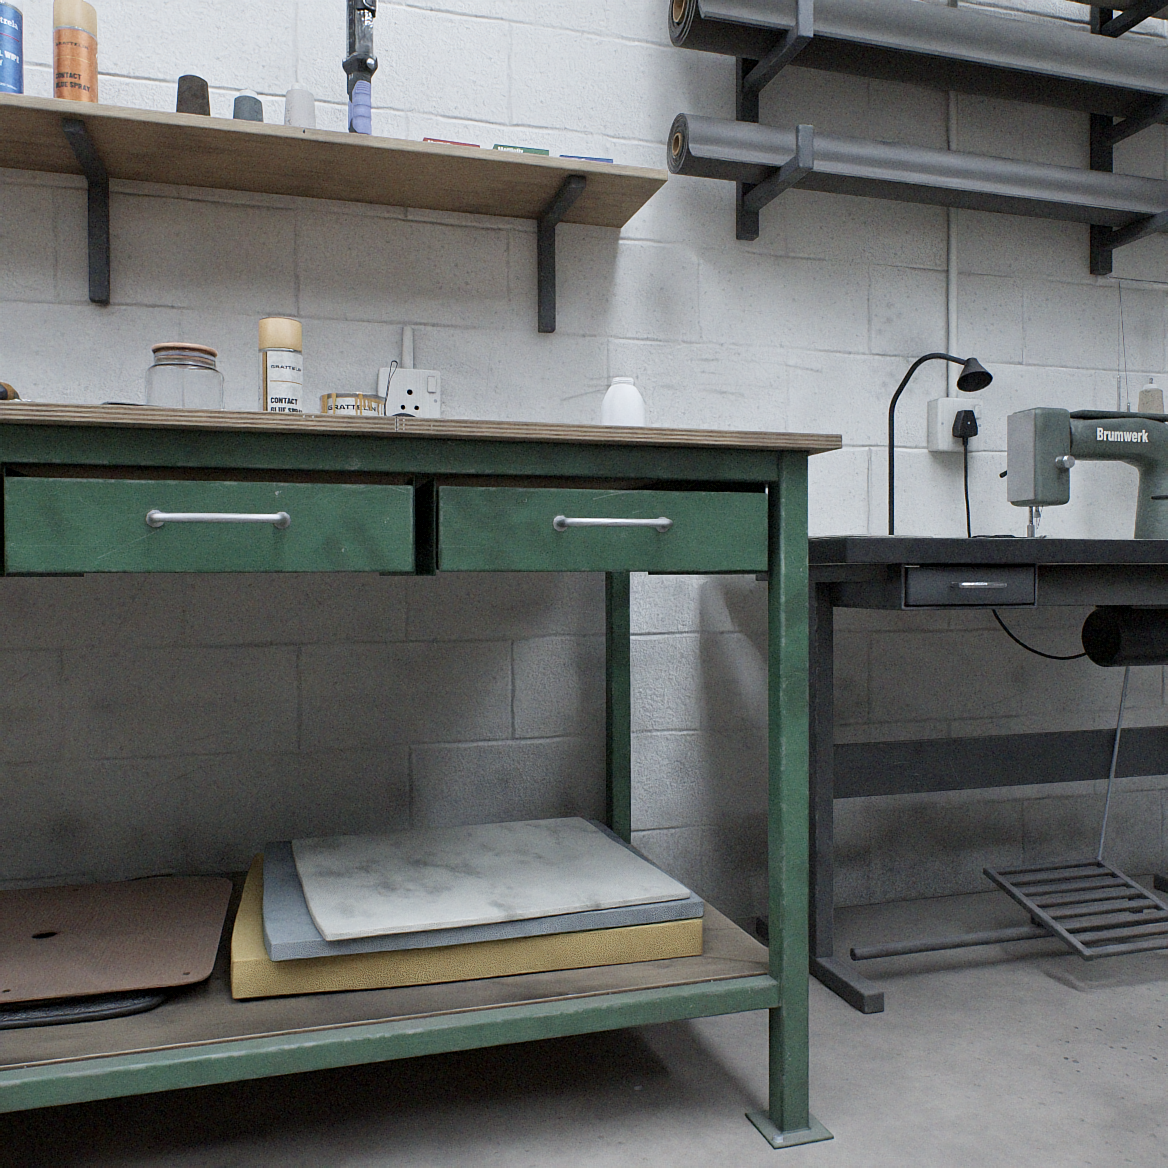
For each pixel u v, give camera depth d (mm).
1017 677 2336
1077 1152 1273
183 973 1259
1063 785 2375
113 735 1797
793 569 1304
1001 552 1640
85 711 1784
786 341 2161
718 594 2123
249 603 1860
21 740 1757
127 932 1385
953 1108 1379
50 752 1770
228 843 1854
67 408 1036
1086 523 2385
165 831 1824
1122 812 2425
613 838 1718
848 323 2203
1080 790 2389
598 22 2035
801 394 2172
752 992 1300
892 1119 1352
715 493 1278
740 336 2131
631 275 2062
